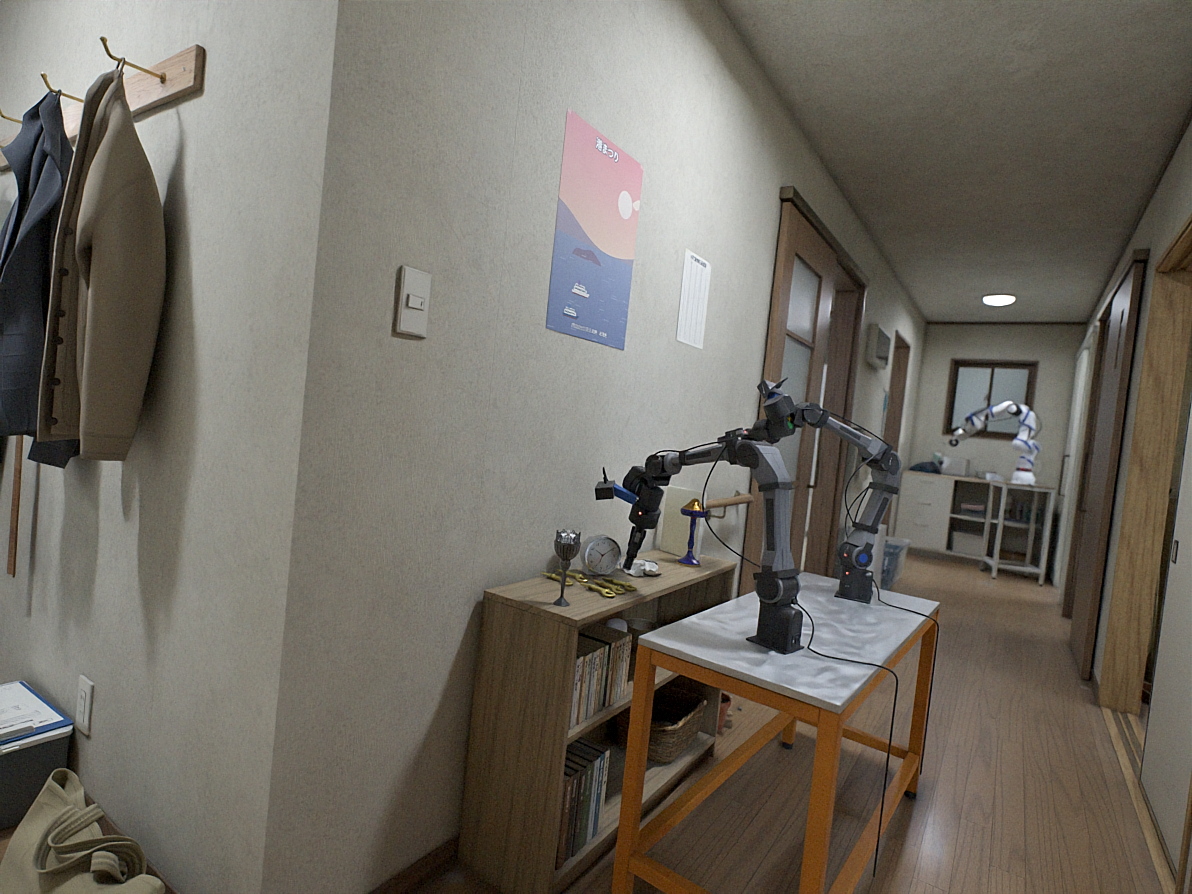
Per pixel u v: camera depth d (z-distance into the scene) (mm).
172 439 1273
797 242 2849
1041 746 2338
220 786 1135
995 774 2095
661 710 2119
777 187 2700
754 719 2318
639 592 1530
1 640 1811
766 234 2651
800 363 3141
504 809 1365
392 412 1174
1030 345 6272
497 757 1380
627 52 1679
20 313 1358
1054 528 6125
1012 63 2233
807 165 2997
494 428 1406
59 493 1599
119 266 1213
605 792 1654
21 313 1358
